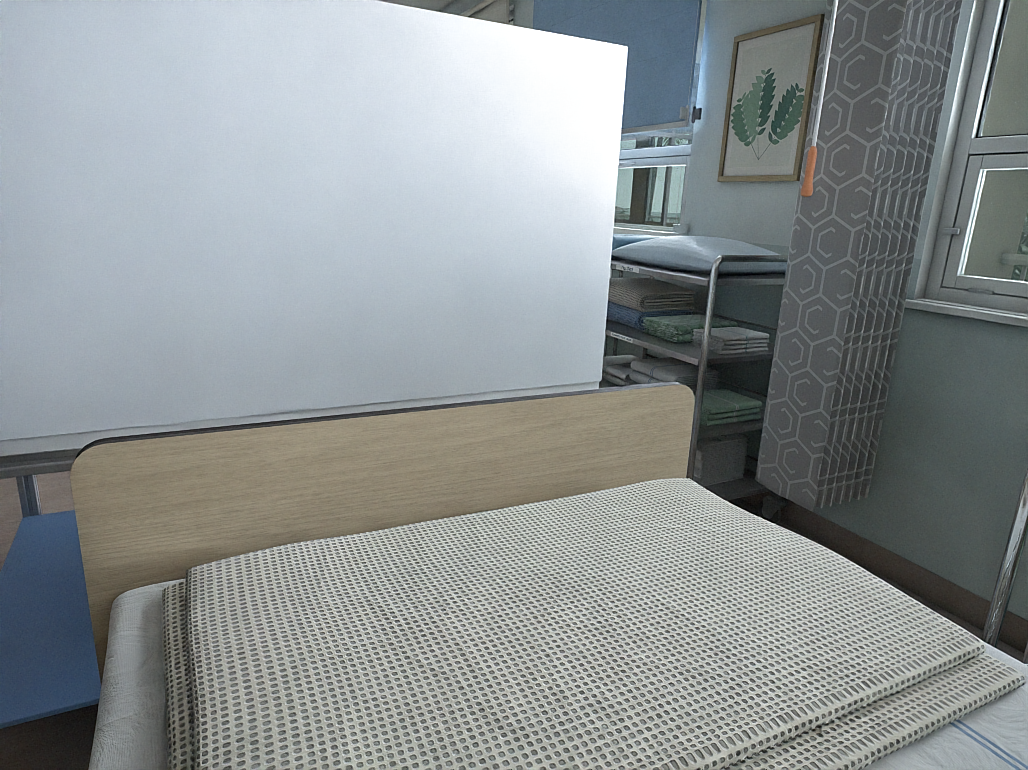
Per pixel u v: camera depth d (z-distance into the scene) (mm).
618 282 2872
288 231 1176
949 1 1772
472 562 817
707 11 2824
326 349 1261
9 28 936
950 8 1772
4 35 936
